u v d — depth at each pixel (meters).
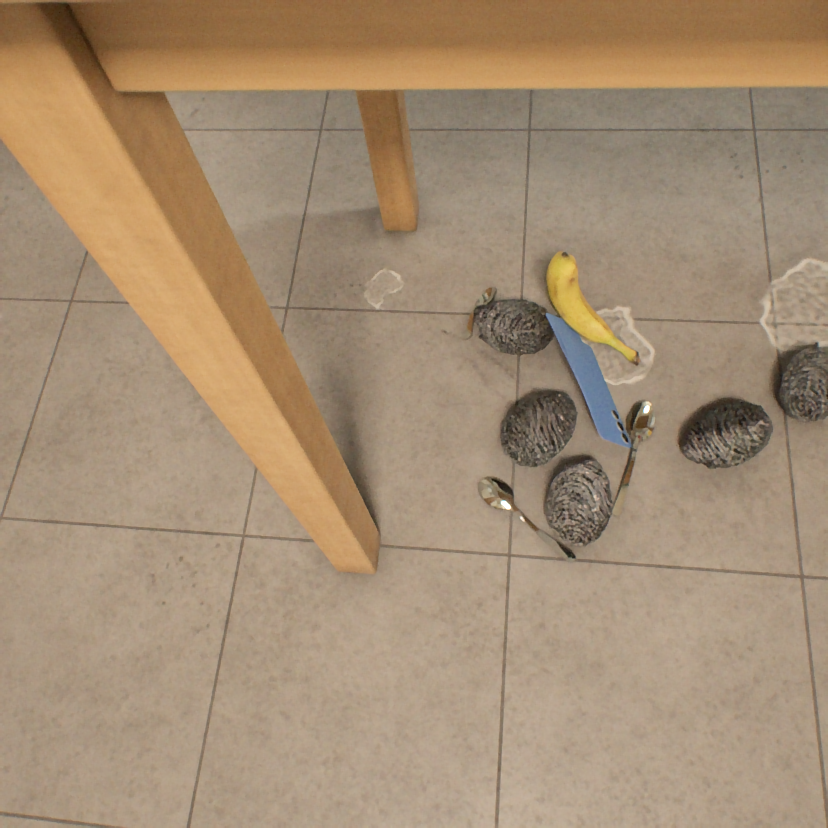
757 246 0.985
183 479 0.932
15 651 0.866
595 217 1.029
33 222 1.126
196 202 0.341
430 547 0.867
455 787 0.764
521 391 0.935
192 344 0.405
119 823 0.782
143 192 0.296
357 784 0.774
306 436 0.541
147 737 0.813
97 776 0.802
